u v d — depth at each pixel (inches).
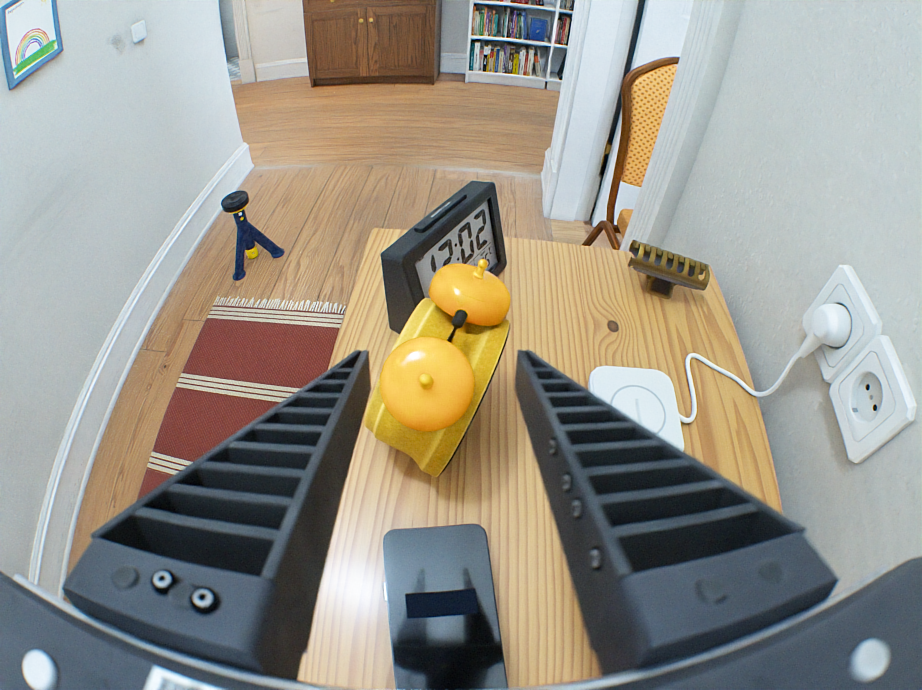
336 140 90.73
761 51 14.11
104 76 33.95
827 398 11.85
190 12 46.10
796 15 10.65
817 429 12.19
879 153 8.51
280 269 64.95
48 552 29.97
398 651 9.35
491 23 101.39
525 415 4.67
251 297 61.22
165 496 2.36
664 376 14.90
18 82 18.70
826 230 12.01
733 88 17.37
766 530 2.28
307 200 76.10
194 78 55.01
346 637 9.71
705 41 18.23
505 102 107.63
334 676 8.96
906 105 6.54
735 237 18.79
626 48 50.43
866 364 9.63
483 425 13.93
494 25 101.86
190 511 2.43
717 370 15.62
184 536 2.12
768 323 16.00
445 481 12.74
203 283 62.59
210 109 63.04
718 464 13.33
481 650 9.51
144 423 47.25
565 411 3.75
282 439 3.32
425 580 10.61
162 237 58.04
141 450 44.94
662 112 42.91
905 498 7.23
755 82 15.27
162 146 52.50
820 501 11.25
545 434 3.73
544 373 4.64
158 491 2.31
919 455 7.03
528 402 4.51
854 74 8.59
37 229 30.39
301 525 2.38
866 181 9.45
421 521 11.95
